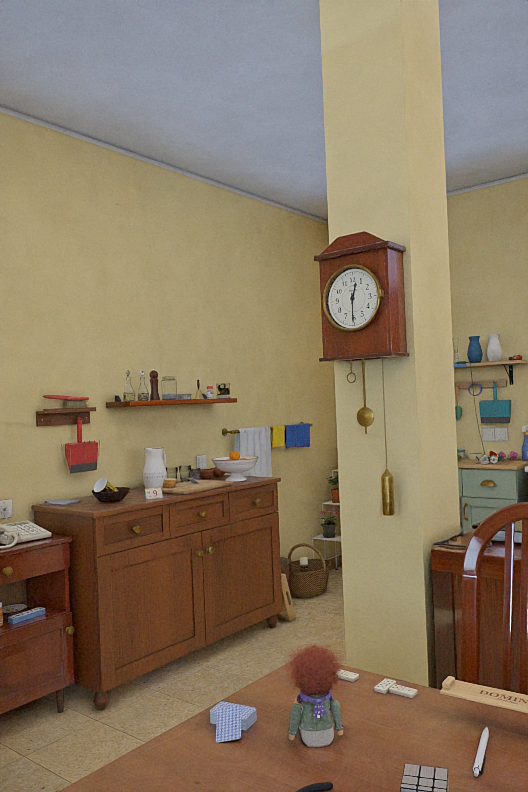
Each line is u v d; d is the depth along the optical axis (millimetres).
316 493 4904
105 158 3475
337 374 2230
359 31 2148
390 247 1988
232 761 1010
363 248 2018
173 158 3732
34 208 3134
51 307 3188
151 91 2931
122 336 3523
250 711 1130
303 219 4895
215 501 3352
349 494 2210
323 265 2131
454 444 2267
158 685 3038
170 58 2660
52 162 3220
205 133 3407
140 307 3628
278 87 2941
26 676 2637
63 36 2473
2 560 2573
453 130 3496
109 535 2836
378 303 1985
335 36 2206
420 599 2055
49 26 2406
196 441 3934
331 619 3857
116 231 3515
